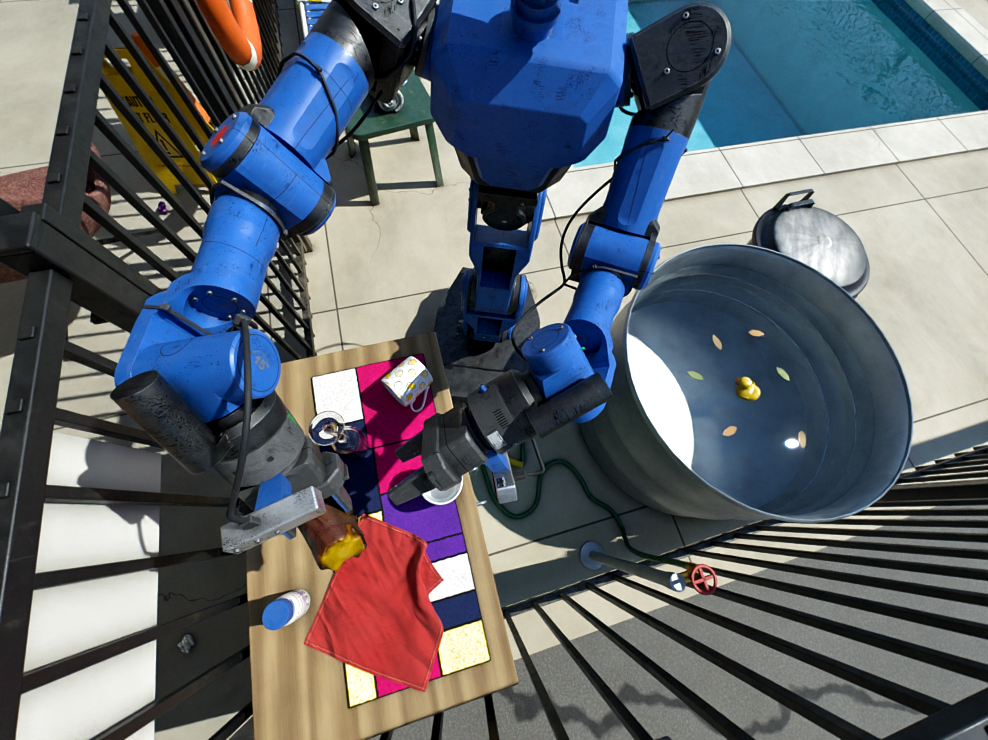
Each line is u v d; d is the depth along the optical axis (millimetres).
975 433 1866
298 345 1768
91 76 656
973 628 556
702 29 489
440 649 725
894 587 749
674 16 493
